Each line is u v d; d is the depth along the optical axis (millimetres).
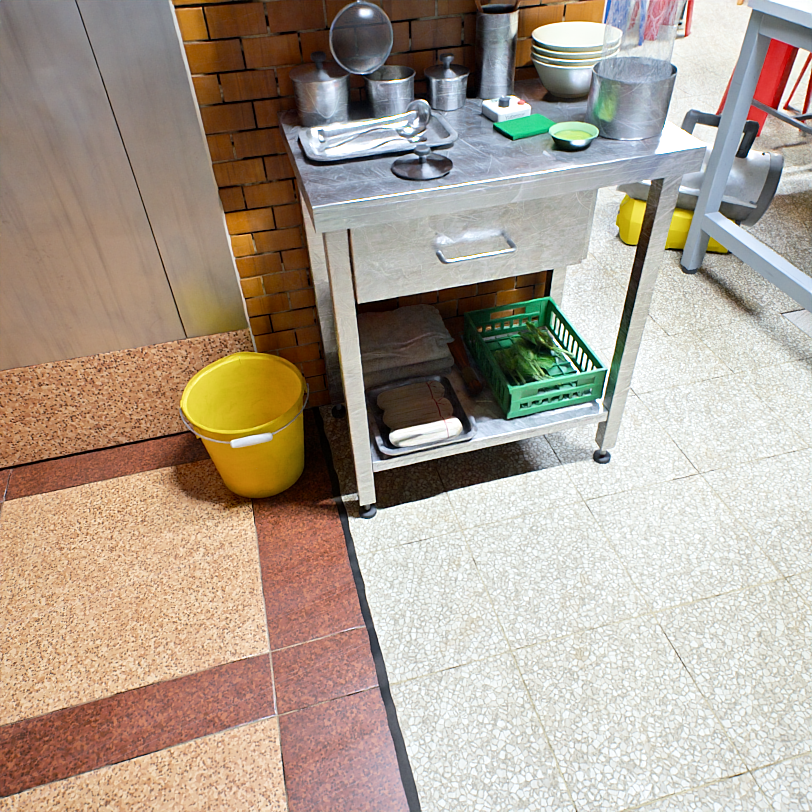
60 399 1663
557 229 1194
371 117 1314
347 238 1110
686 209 2371
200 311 1606
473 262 1192
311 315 1694
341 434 1809
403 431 1494
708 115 2216
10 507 1660
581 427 1799
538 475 1678
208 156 1385
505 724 1235
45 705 1294
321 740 1226
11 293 1464
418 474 1693
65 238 1418
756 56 1880
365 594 1443
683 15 4607
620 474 1672
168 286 1545
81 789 1184
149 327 1600
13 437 1699
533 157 1147
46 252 1426
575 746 1204
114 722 1265
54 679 1331
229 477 1607
